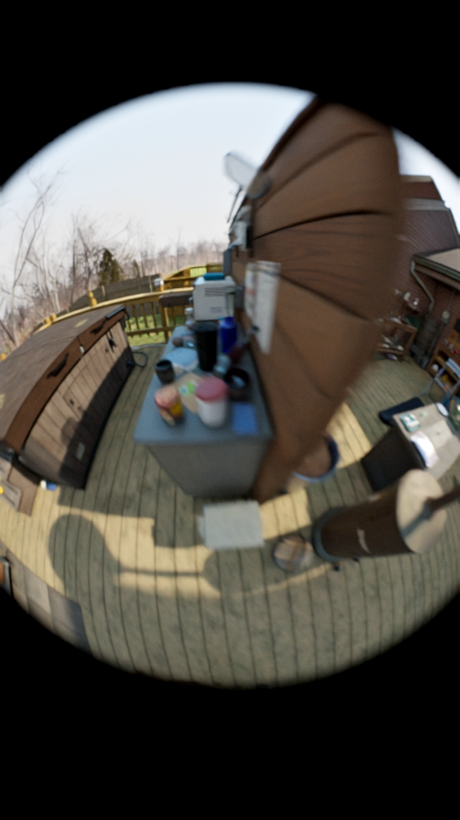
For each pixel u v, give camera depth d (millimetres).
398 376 2344
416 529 247
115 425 1555
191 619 381
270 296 501
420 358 2709
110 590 413
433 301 2090
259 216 471
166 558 743
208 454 612
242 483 914
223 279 1196
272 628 320
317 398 291
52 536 545
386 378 2273
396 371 2464
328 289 218
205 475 773
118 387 1853
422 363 2644
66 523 706
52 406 817
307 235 229
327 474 815
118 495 1041
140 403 1802
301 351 343
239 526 656
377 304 164
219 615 430
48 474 773
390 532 327
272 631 297
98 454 1284
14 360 876
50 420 782
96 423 1367
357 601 338
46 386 736
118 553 684
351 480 1166
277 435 525
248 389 601
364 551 422
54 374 817
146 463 1294
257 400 648
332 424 350
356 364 233
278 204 295
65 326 1393
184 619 373
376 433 1505
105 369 1579
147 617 320
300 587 574
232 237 1491
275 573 687
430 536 190
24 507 529
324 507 1028
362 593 382
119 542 756
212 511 710
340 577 564
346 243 147
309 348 308
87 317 1520
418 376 2406
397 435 888
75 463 968
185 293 2251
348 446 1424
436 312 2151
